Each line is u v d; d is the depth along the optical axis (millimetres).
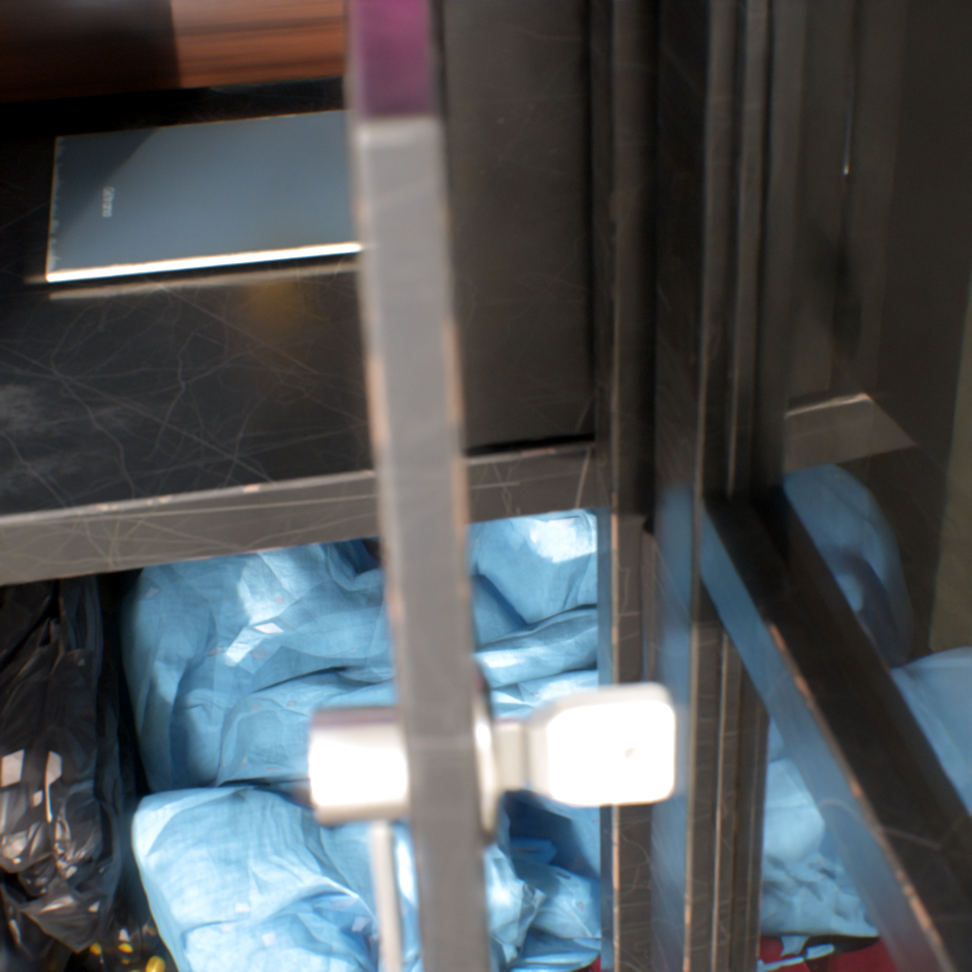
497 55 499
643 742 302
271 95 738
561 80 505
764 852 569
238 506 558
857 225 509
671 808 571
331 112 715
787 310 468
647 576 551
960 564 753
